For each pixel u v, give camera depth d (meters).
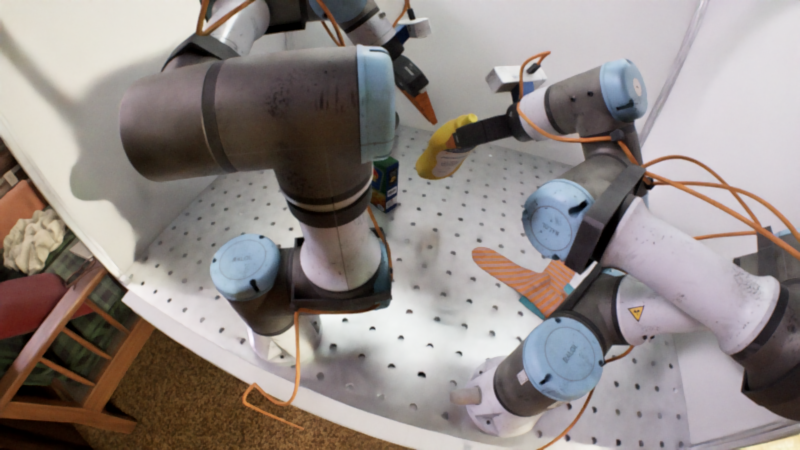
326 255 0.261
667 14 0.482
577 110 0.256
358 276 0.294
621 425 0.352
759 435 0.188
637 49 0.577
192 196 0.668
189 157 0.142
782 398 0.080
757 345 0.099
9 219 0.817
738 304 0.114
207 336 0.434
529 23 0.642
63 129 0.307
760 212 0.300
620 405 0.376
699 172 0.474
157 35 0.427
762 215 0.295
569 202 0.185
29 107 0.239
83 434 0.659
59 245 0.833
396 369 0.431
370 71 0.143
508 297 0.533
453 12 0.681
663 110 0.630
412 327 0.484
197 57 0.152
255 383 0.379
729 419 0.254
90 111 0.349
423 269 0.571
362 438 0.884
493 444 0.351
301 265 0.326
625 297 0.274
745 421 0.225
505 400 0.310
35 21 0.201
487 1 0.635
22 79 0.215
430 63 0.804
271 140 0.146
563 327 0.274
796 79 0.218
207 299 0.485
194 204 0.663
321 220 0.211
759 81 0.296
